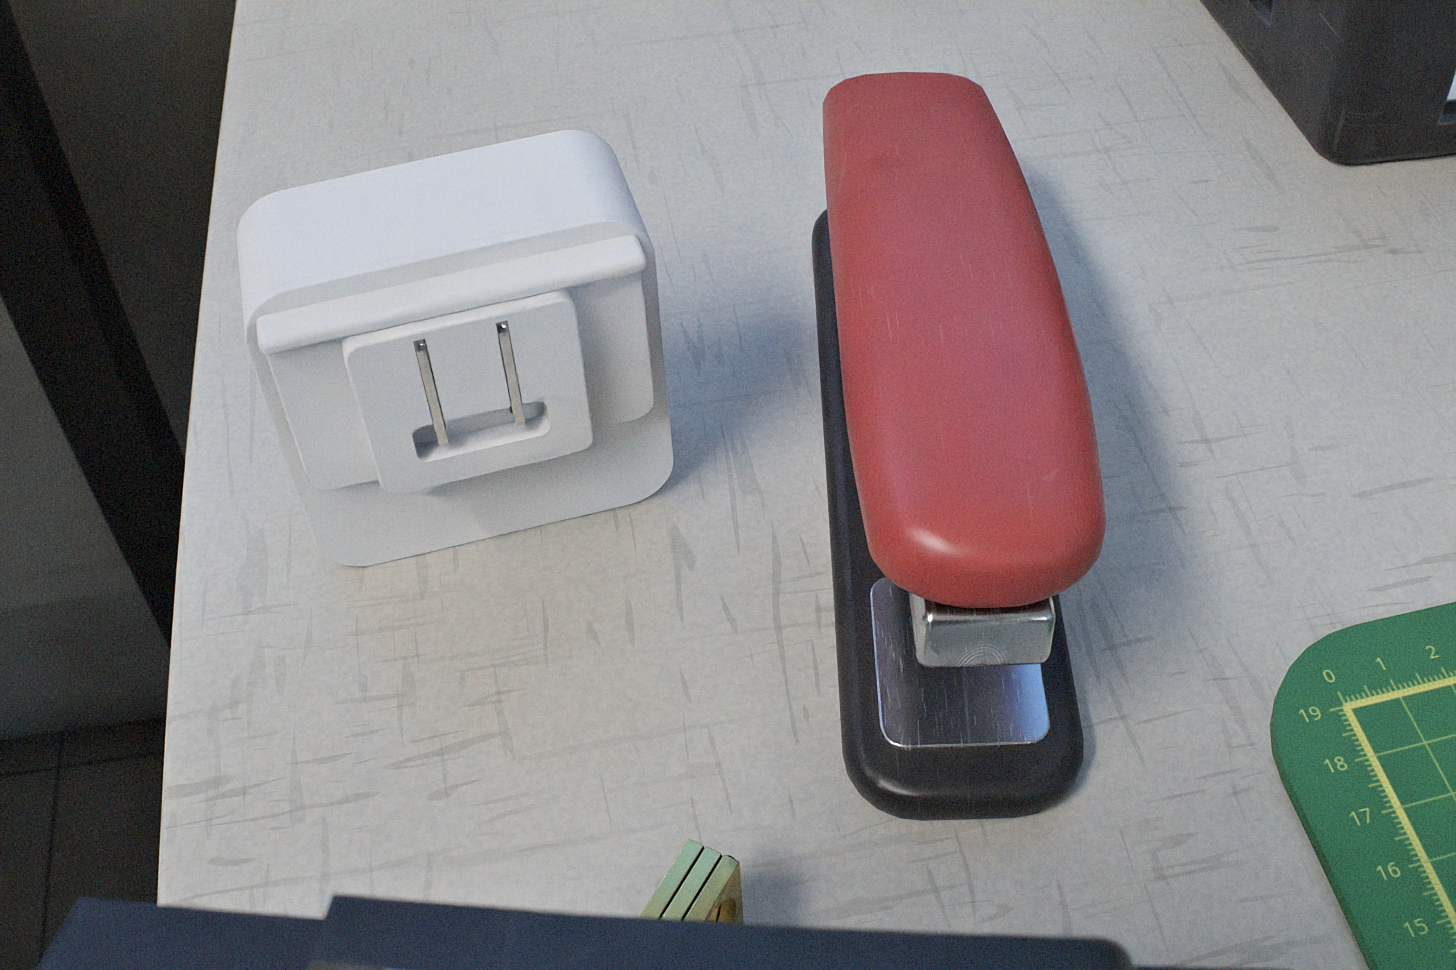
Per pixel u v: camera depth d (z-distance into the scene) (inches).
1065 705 9.51
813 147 14.07
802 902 9.01
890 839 9.27
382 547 10.76
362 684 10.18
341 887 9.15
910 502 8.10
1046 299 9.15
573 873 9.19
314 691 10.15
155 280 33.74
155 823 42.57
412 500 10.52
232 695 10.15
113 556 31.34
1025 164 13.80
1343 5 12.56
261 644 10.43
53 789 43.39
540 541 10.98
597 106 14.65
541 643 10.37
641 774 9.65
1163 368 11.95
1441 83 12.97
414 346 9.20
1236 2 14.66
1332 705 9.64
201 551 11.02
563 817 9.45
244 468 11.57
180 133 31.17
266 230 9.42
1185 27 15.36
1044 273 9.39
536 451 10.05
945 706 9.48
